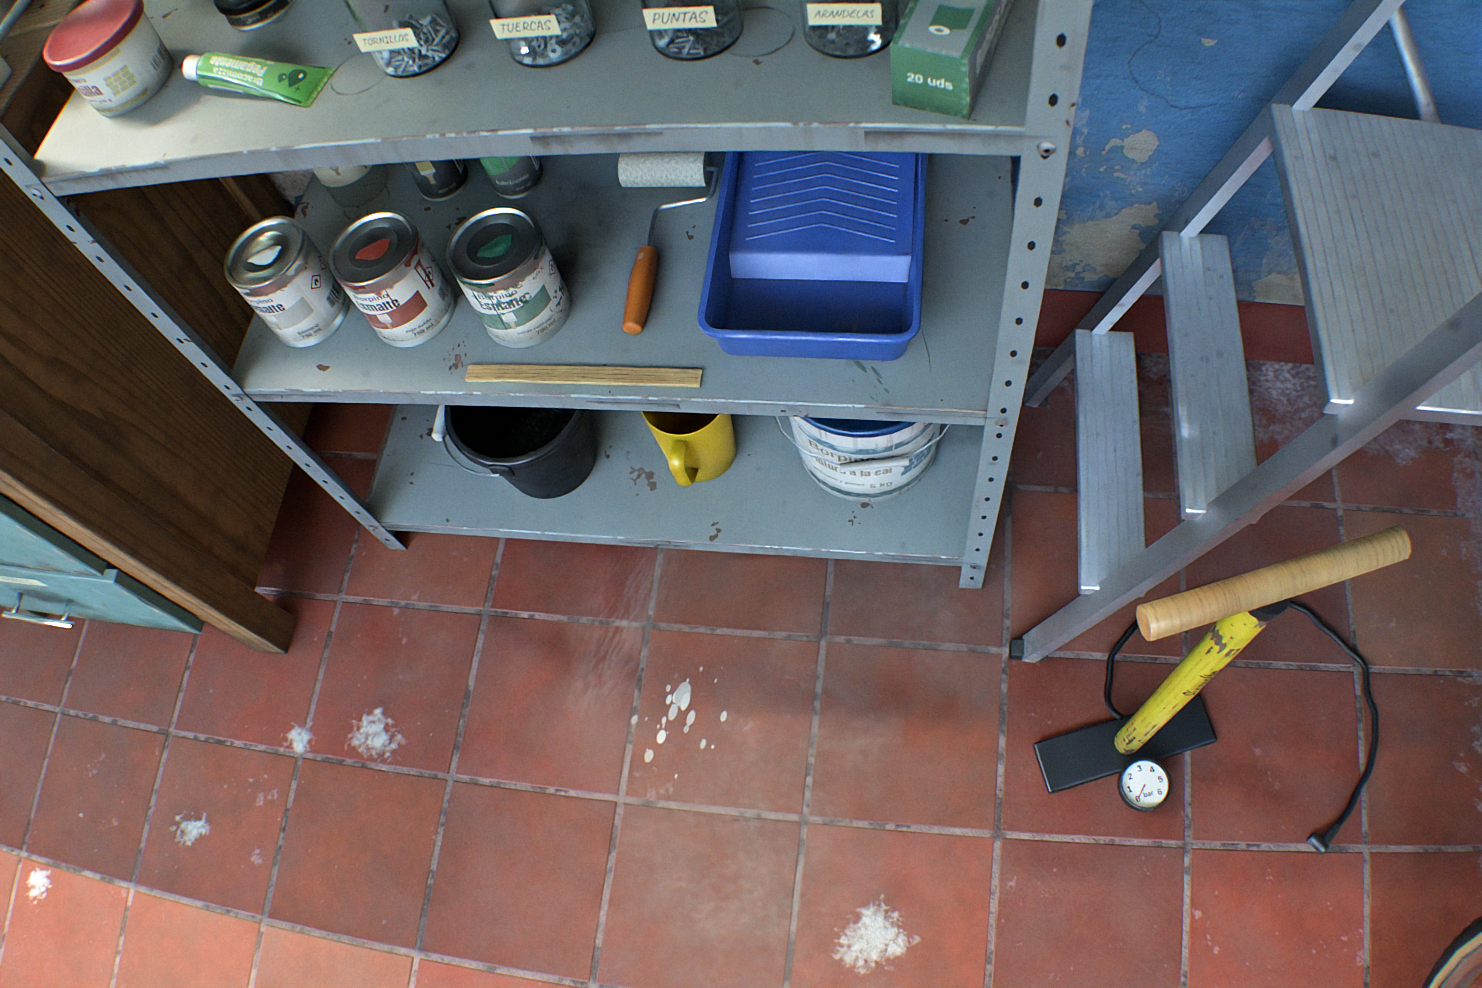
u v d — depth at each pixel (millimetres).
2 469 953
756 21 733
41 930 1374
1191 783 1273
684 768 1373
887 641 1411
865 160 1098
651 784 1369
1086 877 1243
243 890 1370
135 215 1145
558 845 1349
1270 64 1010
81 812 1451
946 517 1367
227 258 1067
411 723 1448
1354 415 769
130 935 1358
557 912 1311
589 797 1373
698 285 1108
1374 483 1406
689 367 1064
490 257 1013
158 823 1429
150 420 1213
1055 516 1454
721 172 1174
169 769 1464
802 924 1267
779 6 738
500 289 1011
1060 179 690
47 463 1019
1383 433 1436
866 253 1066
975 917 1242
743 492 1422
